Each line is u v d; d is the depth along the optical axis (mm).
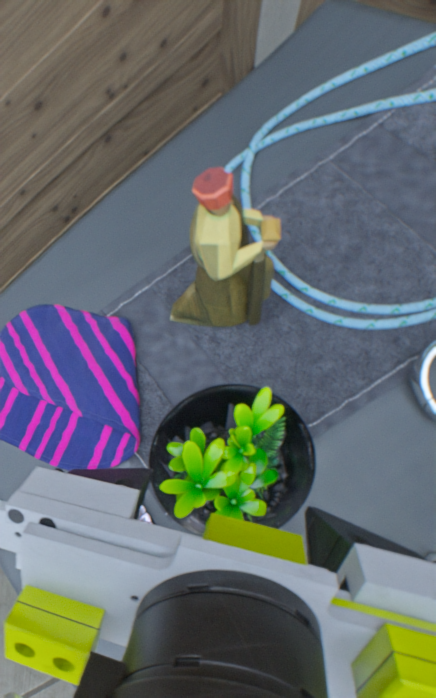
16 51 324
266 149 279
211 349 290
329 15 261
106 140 454
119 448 315
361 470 245
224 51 401
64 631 137
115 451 317
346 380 248
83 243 347
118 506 151
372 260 241
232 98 292
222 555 113
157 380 307
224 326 285
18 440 359
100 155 469
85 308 342
